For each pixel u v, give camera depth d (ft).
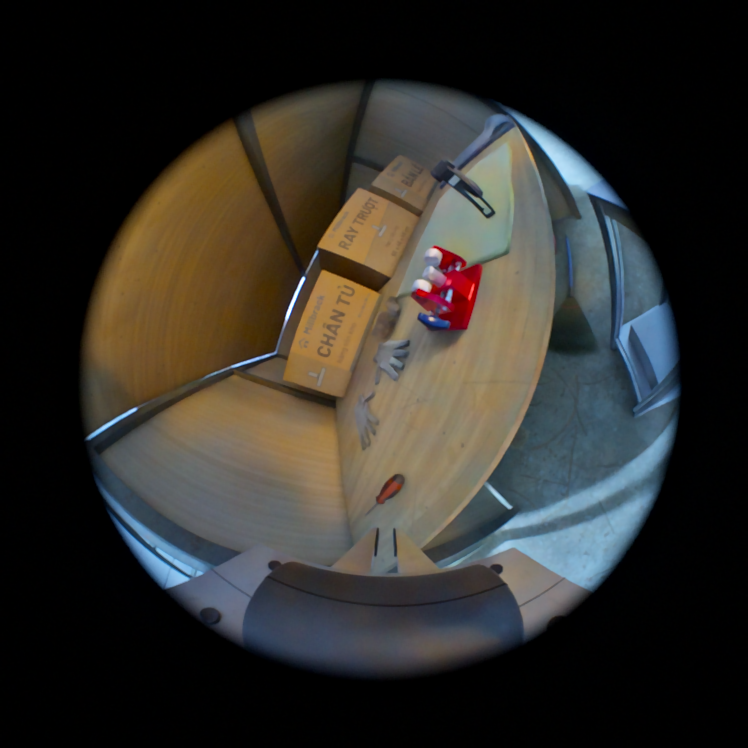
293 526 0.909
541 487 1.495
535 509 1.386
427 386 0.824
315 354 2.581
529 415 2.217
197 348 1.578
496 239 0.525
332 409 3.642
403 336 1.311
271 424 2.112
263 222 1.651
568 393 1.585
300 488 1.347
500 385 0.445
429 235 1.476
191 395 1.491
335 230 2.061
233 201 0.777
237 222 1.129
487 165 0.505
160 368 0.870
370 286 3.297
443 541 1.153
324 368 2.686
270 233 2.061
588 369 1.274
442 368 0.755
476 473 0.415
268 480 1.230
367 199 1.969
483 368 0.530
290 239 2.721
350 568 0.168
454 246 0.905
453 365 0.689
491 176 0.493
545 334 0.326
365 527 0.844
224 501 0.739
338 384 2.828
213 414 1.532
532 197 0.256
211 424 1.370
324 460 1.947
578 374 1.450
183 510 0.396
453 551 0.936
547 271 0.298
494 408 0.444
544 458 1.672
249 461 1.301
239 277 1.977
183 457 0.751
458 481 0.462
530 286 0.371
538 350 0.338
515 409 0.373
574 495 0.914
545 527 1.049
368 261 2.390
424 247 1.505
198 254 0.855
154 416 0.727
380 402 1.324
